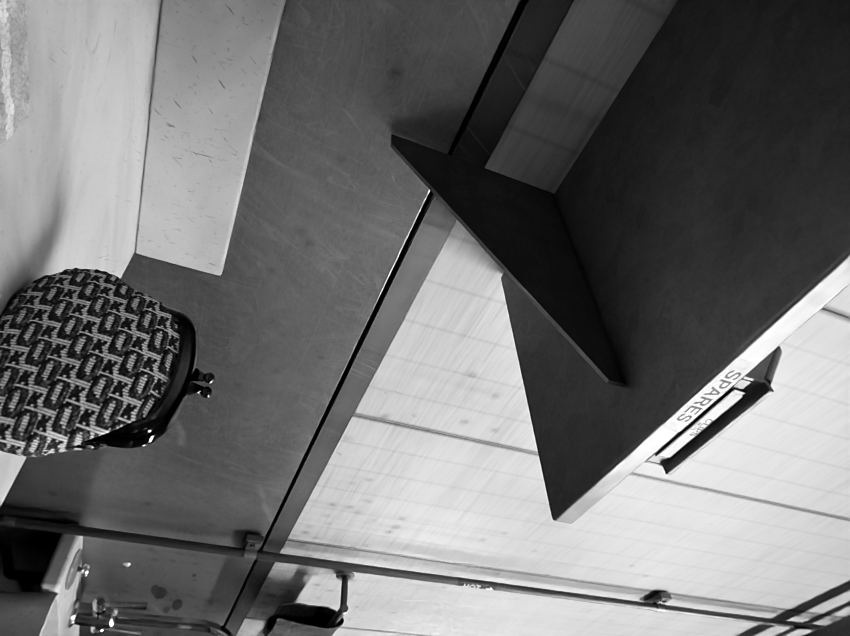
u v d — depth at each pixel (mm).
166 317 360
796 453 985
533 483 1012
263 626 1408
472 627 1475
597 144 550
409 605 1359
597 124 564
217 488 978
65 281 339
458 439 912
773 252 330
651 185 454
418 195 610
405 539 1133
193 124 528
